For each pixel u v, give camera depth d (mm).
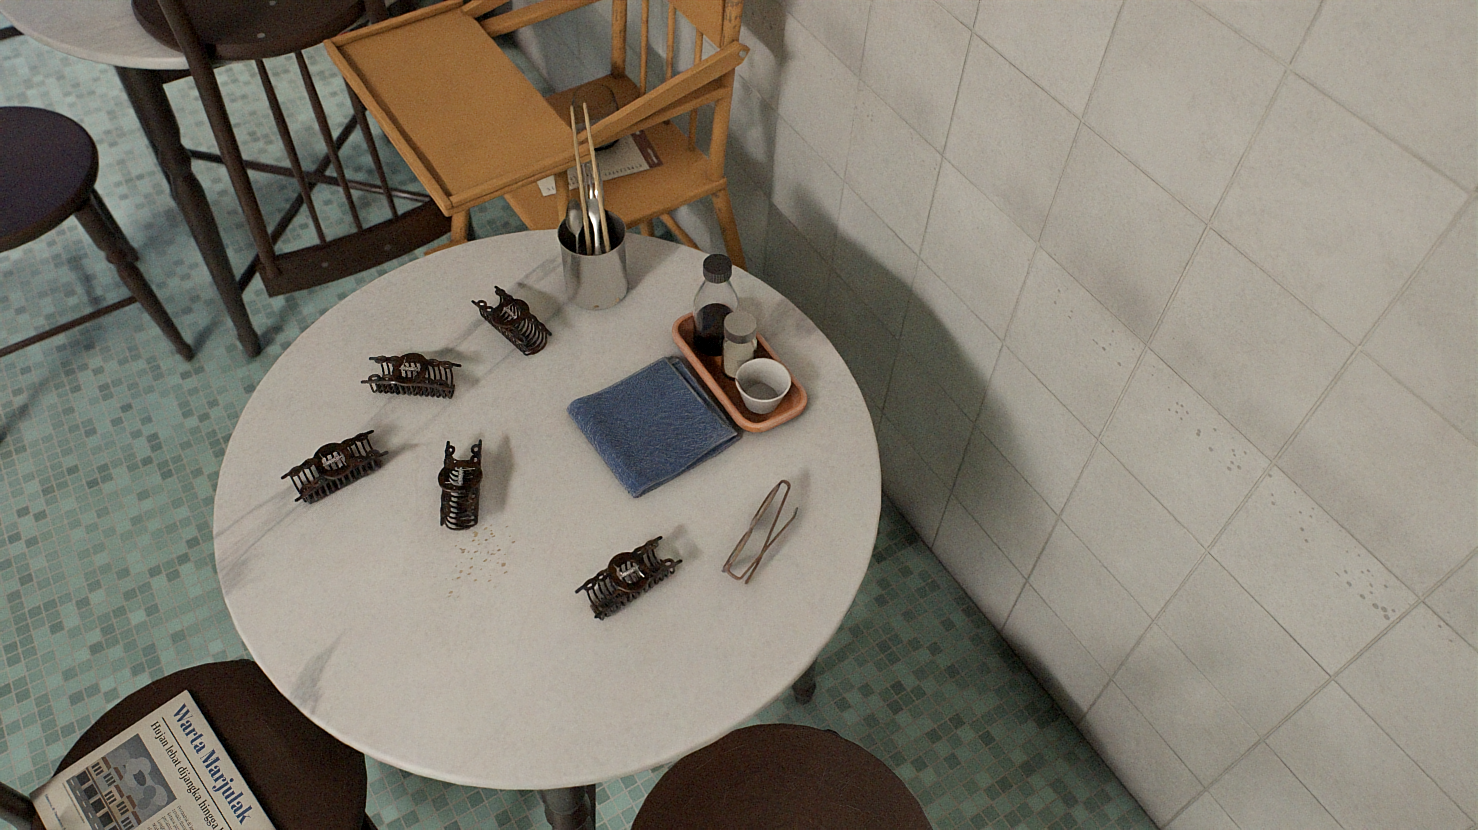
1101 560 1632
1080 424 1541
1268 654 1402
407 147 1567
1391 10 937
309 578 1192
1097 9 1212
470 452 1296
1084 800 1827
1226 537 1380
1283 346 1182
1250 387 1245
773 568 1217
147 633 1951
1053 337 1514
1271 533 1310
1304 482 1234
